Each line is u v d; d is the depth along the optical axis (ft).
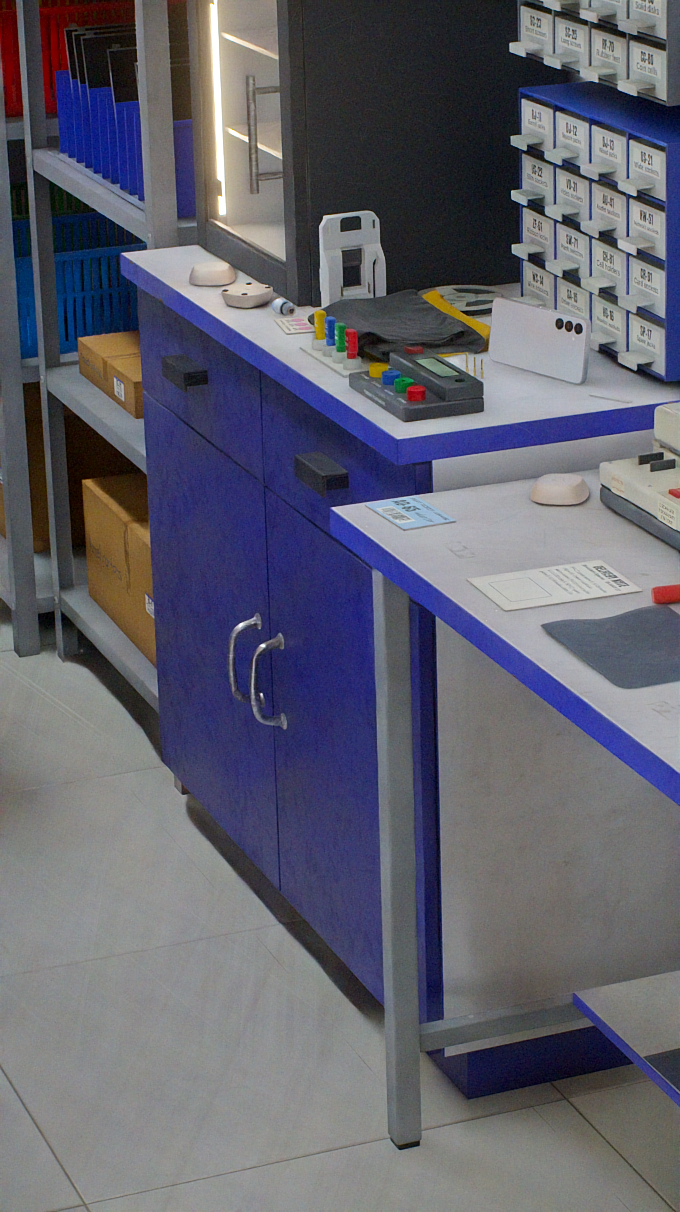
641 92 11.633
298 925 13.877
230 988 13.307
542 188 12.570
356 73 12.923
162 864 14.545
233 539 13.511
